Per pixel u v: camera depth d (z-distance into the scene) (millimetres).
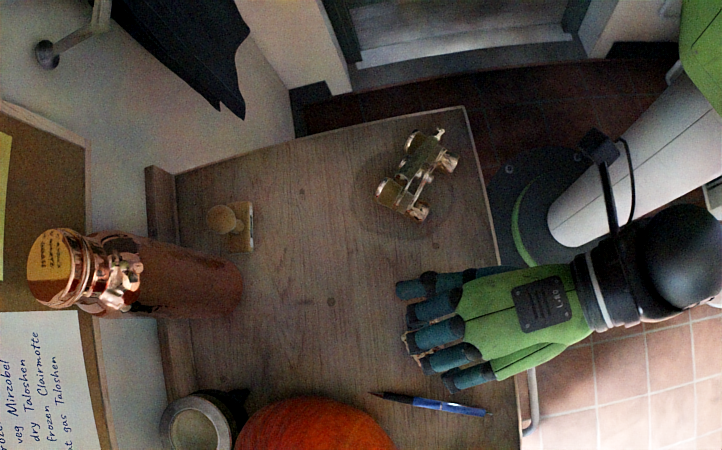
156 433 480
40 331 323
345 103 1465
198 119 707
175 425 457
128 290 330
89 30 335
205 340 548
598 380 1225
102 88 454
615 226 269
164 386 514
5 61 304
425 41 1390
